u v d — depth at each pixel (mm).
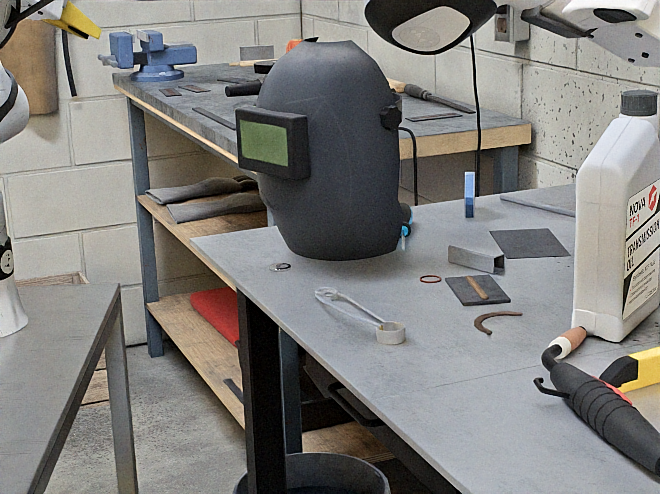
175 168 3575
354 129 1527
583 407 1078
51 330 1799
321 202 1550
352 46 1564
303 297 1469
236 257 1644
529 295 1447
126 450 2075
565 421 1100
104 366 3212
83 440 3036
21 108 1779
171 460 2911
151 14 3424
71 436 3063
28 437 1437
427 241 1688
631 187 1239
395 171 1584
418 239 1699
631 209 1251
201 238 1744
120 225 3557
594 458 1027
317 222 1572
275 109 1545
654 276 1352
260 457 1784
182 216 3120
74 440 3037
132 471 2088
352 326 1364
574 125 2303
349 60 1541
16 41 3272
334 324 1372
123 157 3502
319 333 1346
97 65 3402
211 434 3046
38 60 3276
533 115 2439
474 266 1551
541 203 1835
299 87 1528
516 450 1047
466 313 1393
